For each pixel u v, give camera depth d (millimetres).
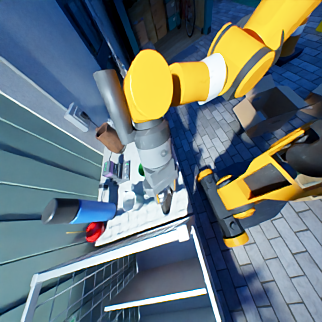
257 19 184
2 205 295
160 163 194
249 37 187
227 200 511
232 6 2501
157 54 107
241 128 1210
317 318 593
